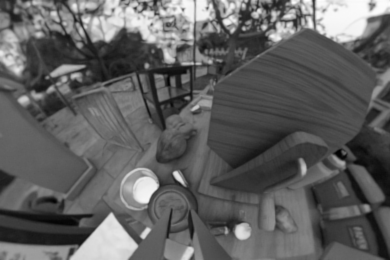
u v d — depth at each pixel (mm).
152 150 352
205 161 324
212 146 163
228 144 146
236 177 151
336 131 55
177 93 1164
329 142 68
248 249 98
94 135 1343
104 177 770
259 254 81
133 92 3647
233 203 204
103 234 104
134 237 136
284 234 103
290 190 200
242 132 121
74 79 16923
